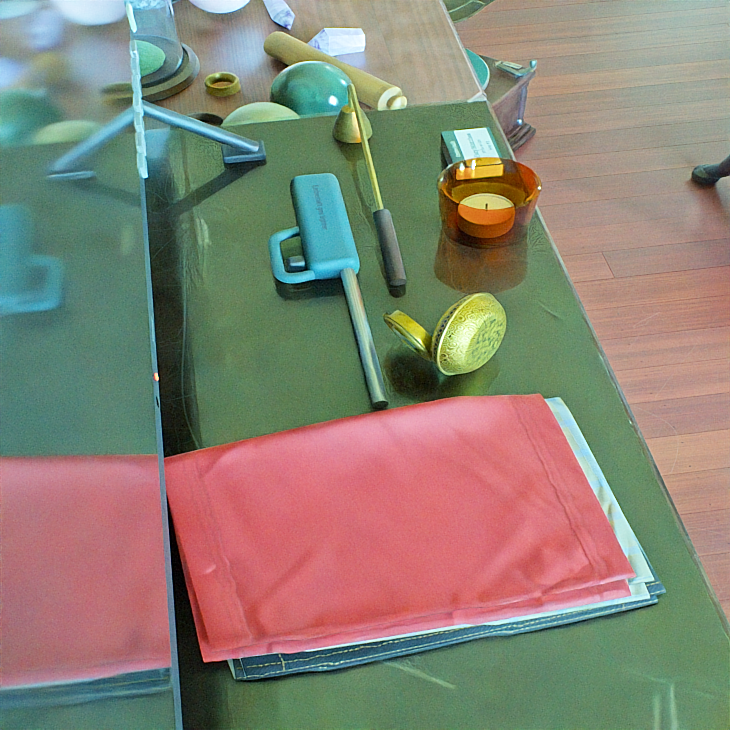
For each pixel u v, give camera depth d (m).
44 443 0.289
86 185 0.440
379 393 0.621
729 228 1.822
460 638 0.526
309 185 0.743
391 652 0.522
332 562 0.548
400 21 1.188
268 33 1.178
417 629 0.525
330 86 0.978
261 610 0.530
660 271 1.754
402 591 0.535
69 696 0.267
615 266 1.765
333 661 0.519
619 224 1.836
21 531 0.251
